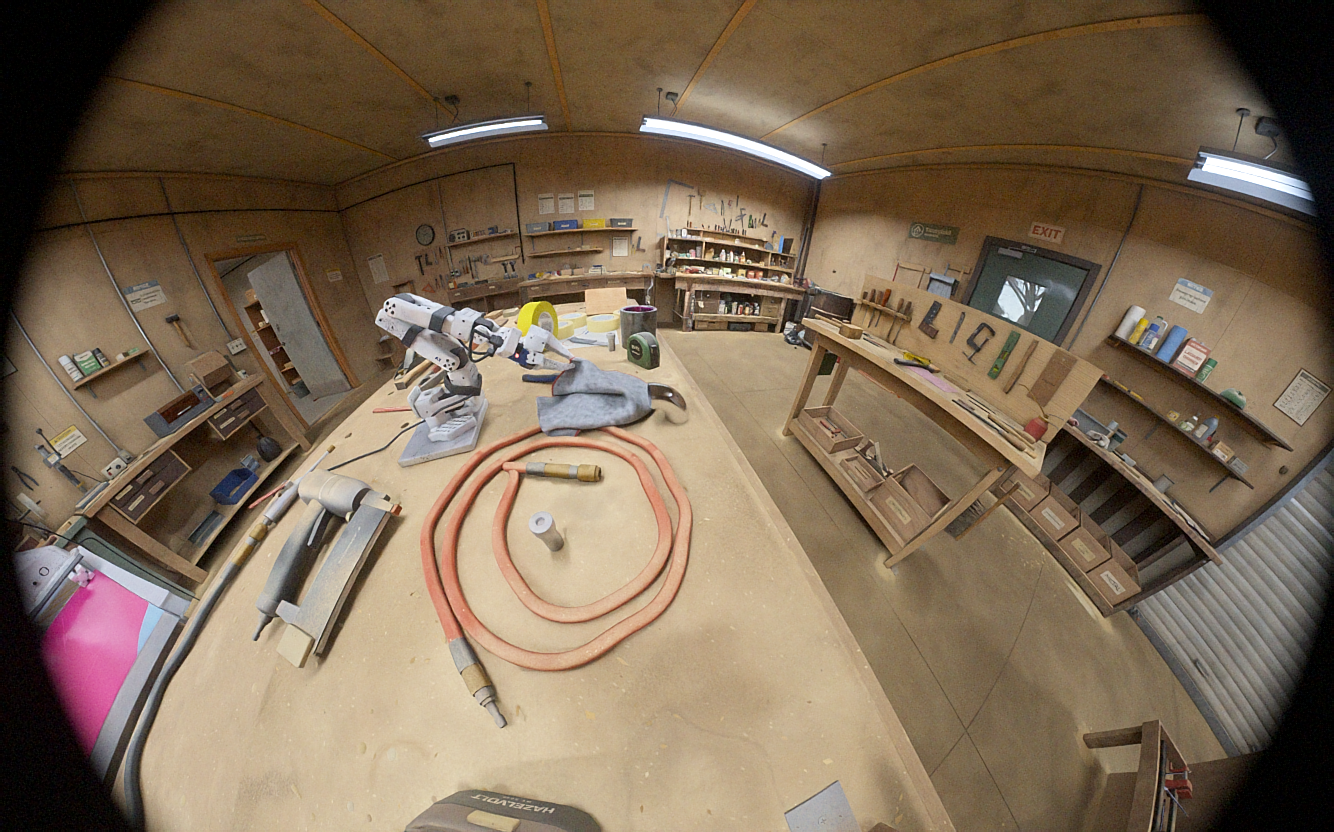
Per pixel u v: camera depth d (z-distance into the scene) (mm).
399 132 904
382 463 280
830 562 1002
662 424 413
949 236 1489
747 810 66
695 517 278
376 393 458
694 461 350
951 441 1847
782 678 144
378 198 1463
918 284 1979
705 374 2495
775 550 245
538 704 118
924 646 608
